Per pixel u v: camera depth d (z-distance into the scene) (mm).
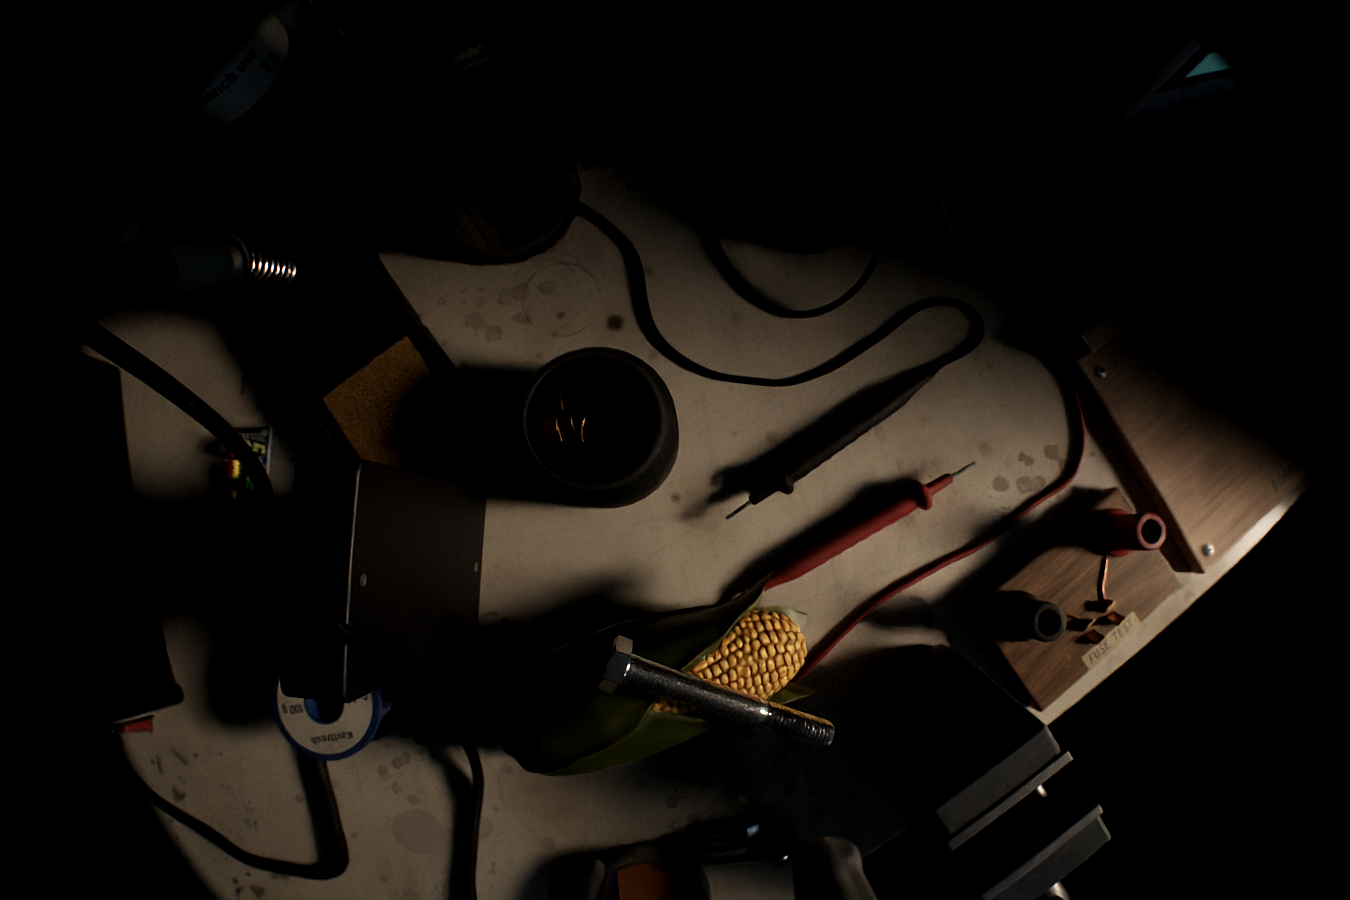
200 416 173
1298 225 312
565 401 259
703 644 235
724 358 302
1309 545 432
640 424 260
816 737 227
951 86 327
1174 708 779
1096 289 318
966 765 220
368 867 265
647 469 243
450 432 274
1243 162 325
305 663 164
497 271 300
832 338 306
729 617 242
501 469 290
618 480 240
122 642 231
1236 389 307
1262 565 496
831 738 228
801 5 287
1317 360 313
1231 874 782
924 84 326
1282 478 302
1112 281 319
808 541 294
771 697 248
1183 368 306
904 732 247
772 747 283
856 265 311
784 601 290
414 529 210
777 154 280
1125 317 291
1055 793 242
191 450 282
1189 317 309
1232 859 769
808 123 281
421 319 296
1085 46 234
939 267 313
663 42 320
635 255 301
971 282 313
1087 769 1029
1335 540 402
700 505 293
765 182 302
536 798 274
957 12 290
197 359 287
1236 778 697
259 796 265
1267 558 486
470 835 265
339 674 164
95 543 231
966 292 313
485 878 268
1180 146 302
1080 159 276
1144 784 967
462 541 256
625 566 288
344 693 164
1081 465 306
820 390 302
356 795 269
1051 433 307
